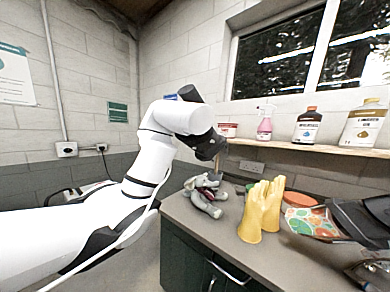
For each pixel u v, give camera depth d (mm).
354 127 465
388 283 335
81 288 815
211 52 914
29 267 106
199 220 537
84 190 1126
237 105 856
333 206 304
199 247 528
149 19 1244
